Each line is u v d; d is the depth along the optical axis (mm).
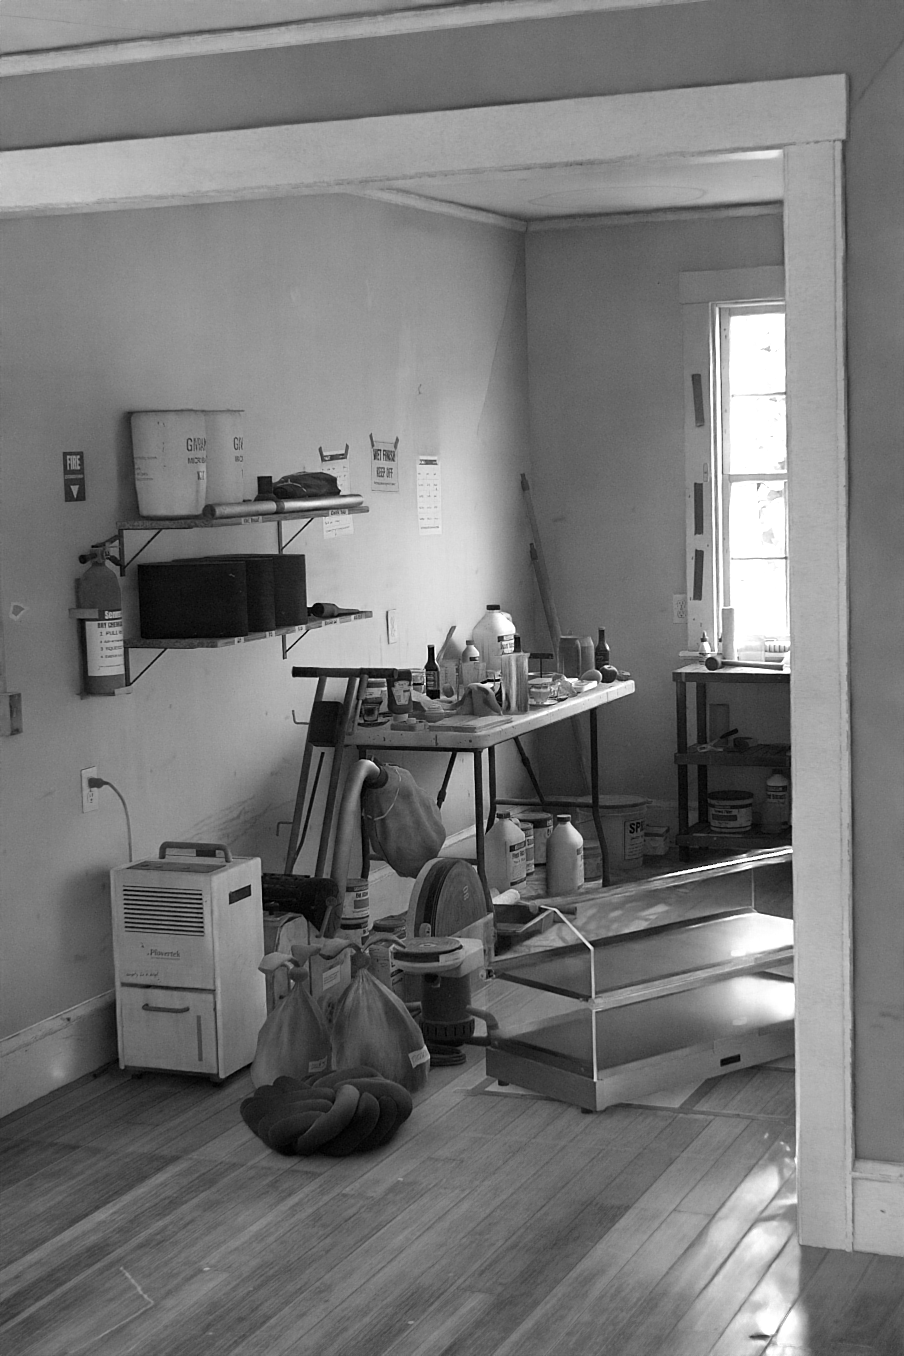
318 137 4544
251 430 6639
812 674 4279
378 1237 4532
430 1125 5269
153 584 5932
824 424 4215
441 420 7994
